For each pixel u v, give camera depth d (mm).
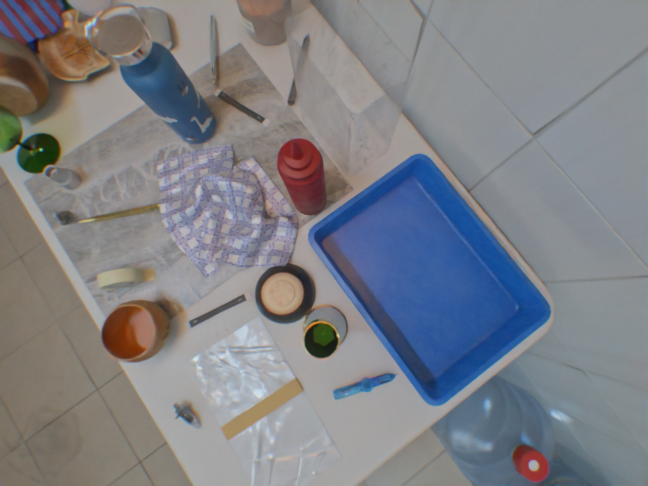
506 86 379
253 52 591
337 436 493
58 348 1235
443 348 507
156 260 532
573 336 589
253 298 525
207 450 492
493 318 513
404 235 534
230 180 514
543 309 462
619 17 251
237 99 574
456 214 510
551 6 287
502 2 322
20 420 1198
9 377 1221
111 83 584
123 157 560
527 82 352
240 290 527
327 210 546
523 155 422
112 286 498
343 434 493
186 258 533
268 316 502
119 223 542
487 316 514
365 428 494
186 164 554
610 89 287
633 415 581
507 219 539
